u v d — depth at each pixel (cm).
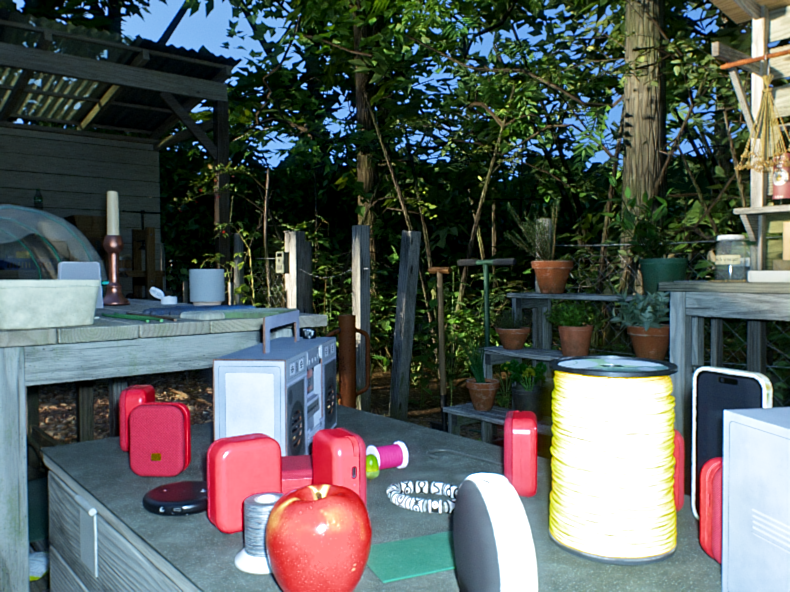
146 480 79.7
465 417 263.5
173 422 79.9
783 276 173.3
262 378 80.4
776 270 179.5
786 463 44.1
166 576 60.4
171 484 73.5
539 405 239.7
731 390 62.3
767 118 201.8
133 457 80.4
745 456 47.8
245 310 127.3
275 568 48.7
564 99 450.3
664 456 57.1
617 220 257.7
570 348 247.0
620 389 56.1
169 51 496.2
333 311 535.4
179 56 500.5
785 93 219.5
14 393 101.9
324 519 47.8
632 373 55.5
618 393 56.1
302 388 87.3
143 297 638.8
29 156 575.7
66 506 85.6
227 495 62.0
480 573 44.2
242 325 120.0
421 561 56.6
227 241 533.3
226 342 125.1
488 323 315.7
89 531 76.8
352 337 365.8
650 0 394.2
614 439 56.4
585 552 57.6
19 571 102.9
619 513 56.2
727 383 62.6
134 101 578.7
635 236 236.6
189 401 448.3
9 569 102.0
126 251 628.0
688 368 193.3
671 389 58.3
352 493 51.4
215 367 81.0
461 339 436.0
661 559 56.7
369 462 78.4
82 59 464.7
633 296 244.2
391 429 104.9
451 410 263.0
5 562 101.7
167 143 613.5
